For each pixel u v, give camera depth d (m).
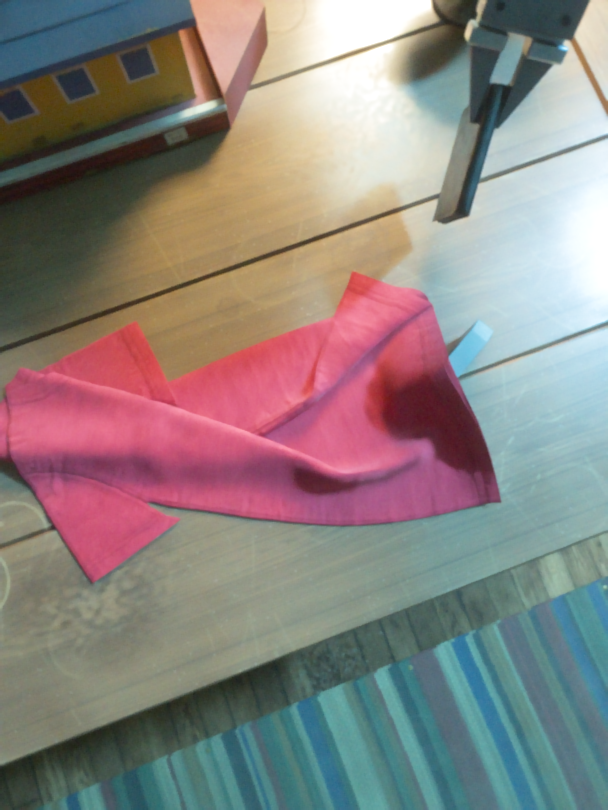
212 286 0.544
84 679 0.490
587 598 1.218
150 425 0.504
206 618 0.497
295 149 0.565
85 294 0.544
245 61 0.540
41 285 0.546
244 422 0.519
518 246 0.548
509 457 0.516
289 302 0.541
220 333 0.537
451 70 0.577
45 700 0.488
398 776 1.167
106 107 0.508
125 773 1.175
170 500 0.510
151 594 0.501
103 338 0.535
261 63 0.581
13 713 0.486
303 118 0.571
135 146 0.543
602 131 0.565
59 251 0.551
